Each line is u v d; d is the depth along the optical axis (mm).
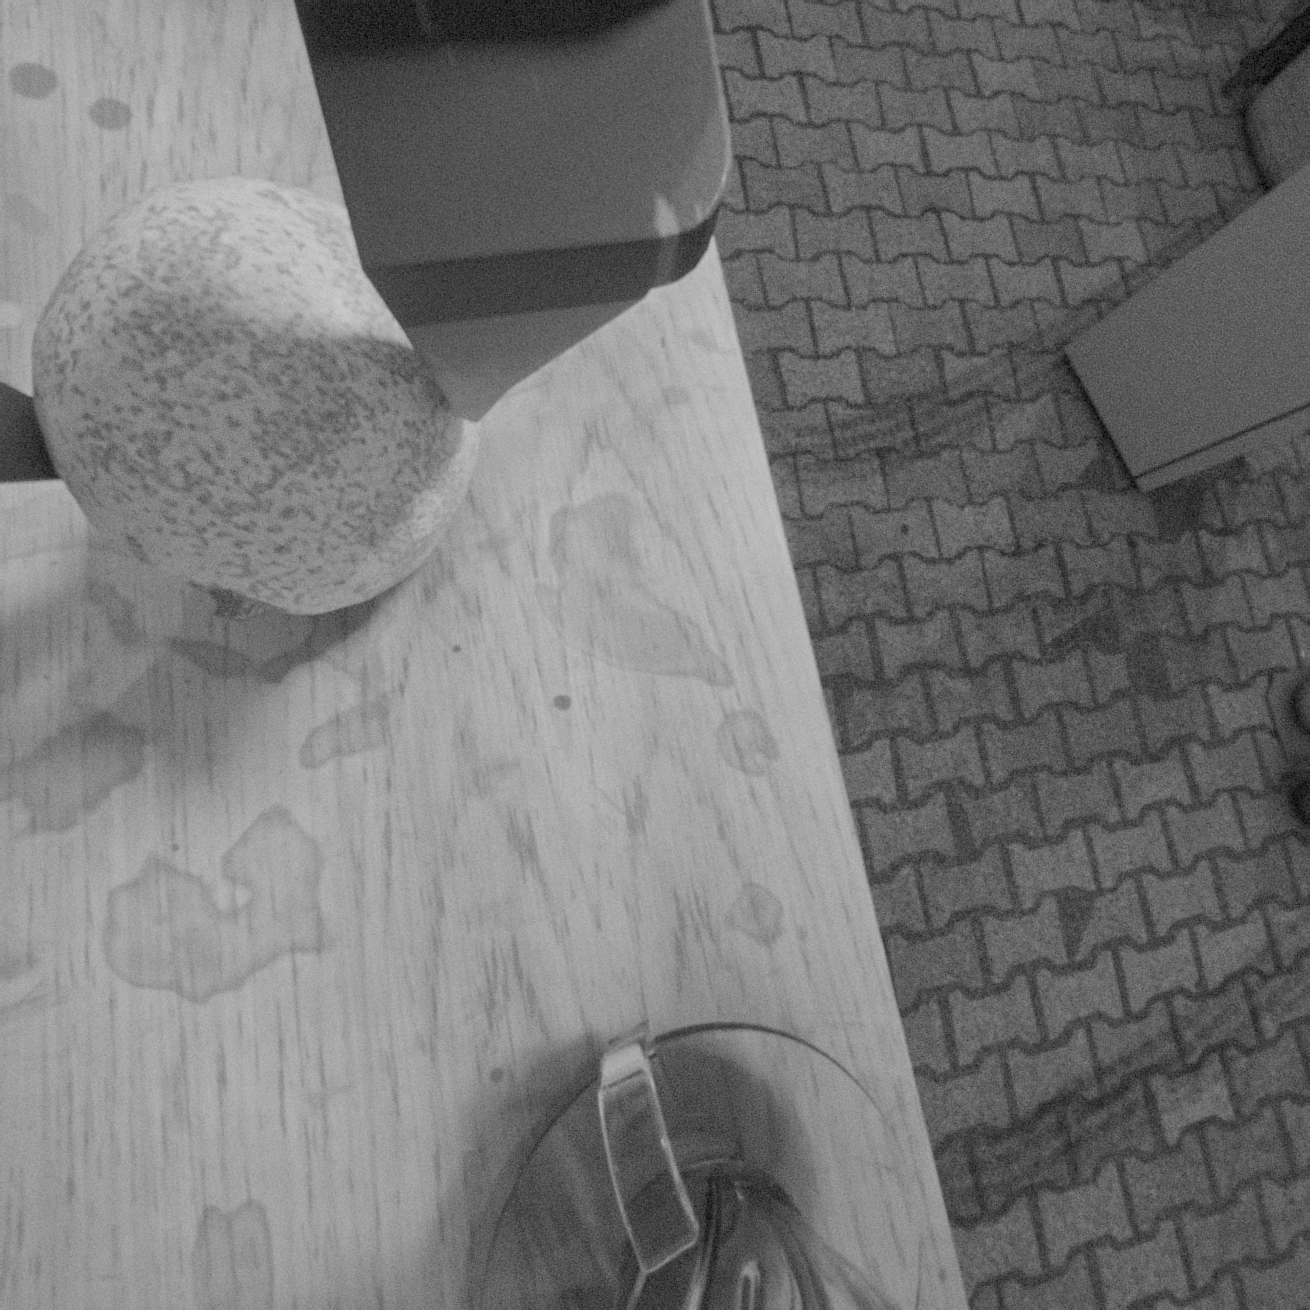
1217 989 1017
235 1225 112
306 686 130
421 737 133
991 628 1051
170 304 66
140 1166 111
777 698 150
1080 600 1097
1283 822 1096
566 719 140
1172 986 1000
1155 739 1076
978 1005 931
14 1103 109
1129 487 1164
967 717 1014
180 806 122
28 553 125
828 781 149
